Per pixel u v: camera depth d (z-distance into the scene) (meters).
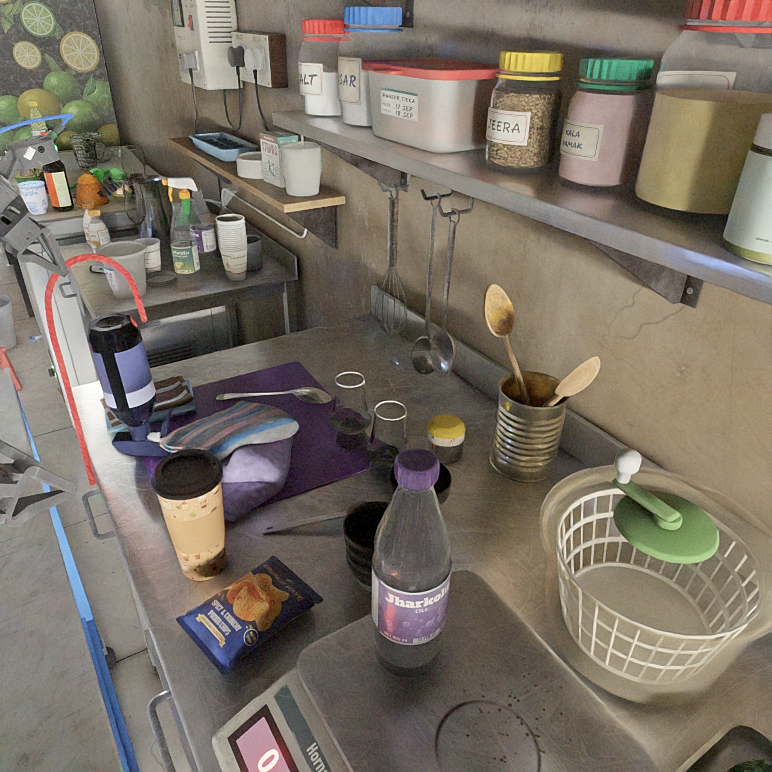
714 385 0.799
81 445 0.975
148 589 0.783
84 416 1.108
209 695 0.665
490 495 0.945
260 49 1.551
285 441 1.006
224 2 1.704
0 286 3.766
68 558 1.397
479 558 0.836
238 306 2.456
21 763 0.567
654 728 0.641
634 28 0.764
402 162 0.848
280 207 1.410
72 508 2.127
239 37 1.650
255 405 1.038
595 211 0.621
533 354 1.074
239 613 0.698
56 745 0.581
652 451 0.911
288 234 1.844
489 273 1.116
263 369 1.255
